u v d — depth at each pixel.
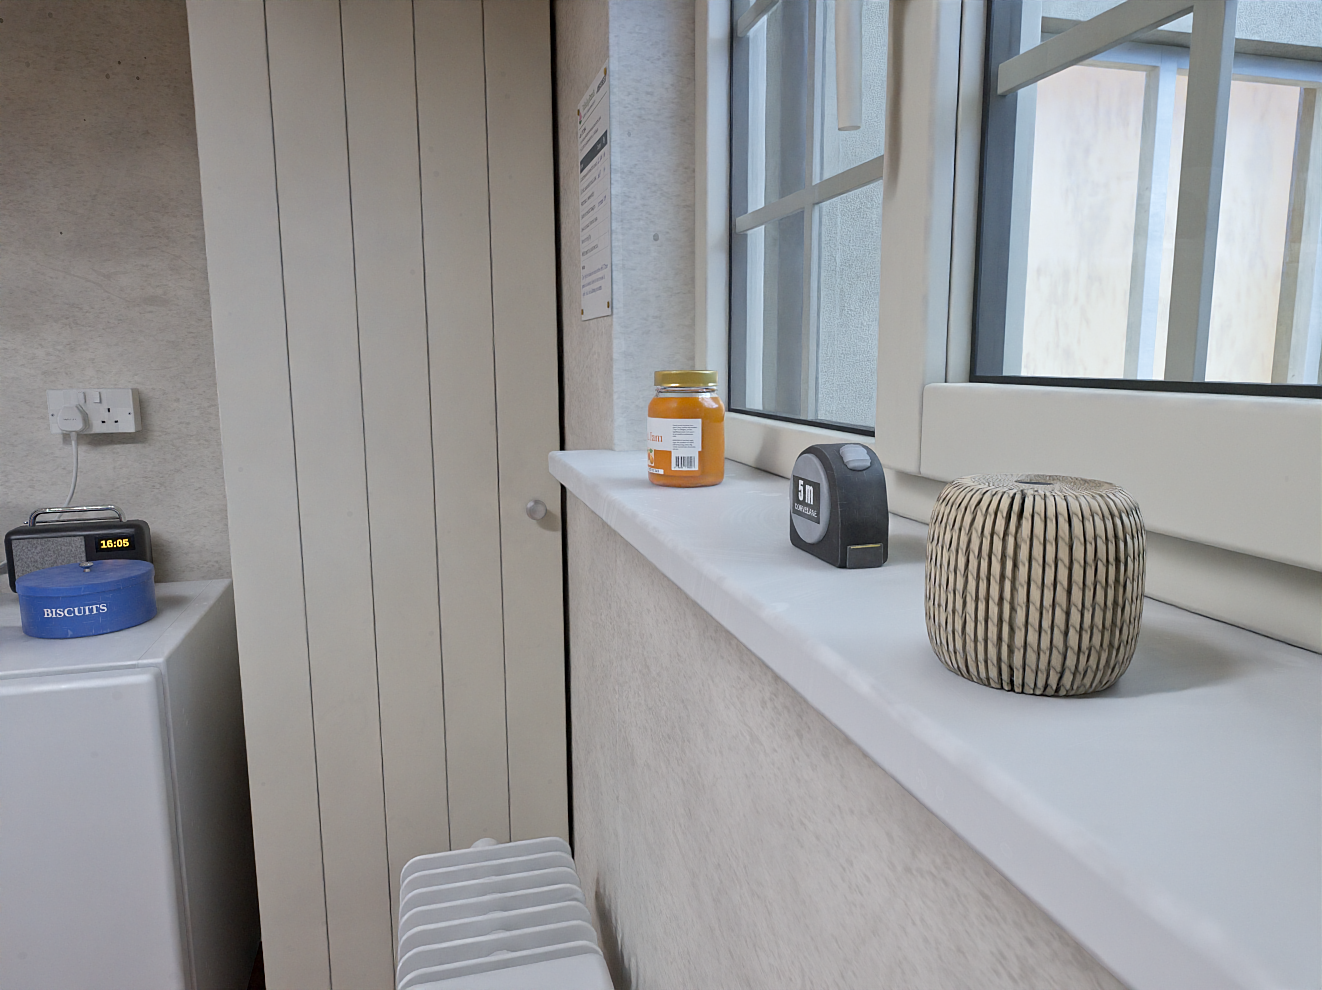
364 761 1.472
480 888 1.174
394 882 1.515
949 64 0.550
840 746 0.527
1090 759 0.261
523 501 1.478
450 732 1.503
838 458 0.498
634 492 0.777
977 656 0.315
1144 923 0.199
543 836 1.575
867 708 0.322
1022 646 0.303
